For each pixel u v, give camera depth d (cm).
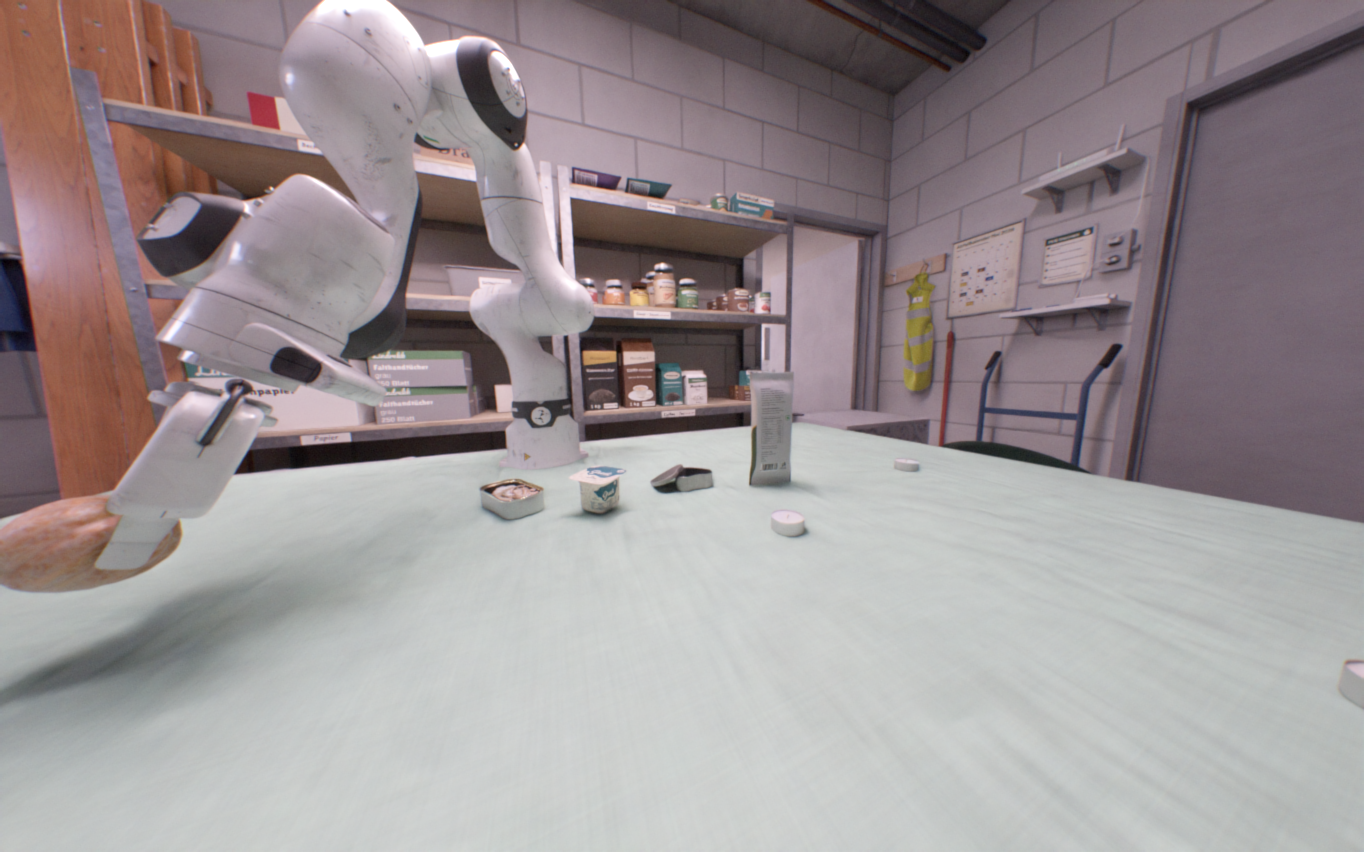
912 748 16.1
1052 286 154.3
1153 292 128.3
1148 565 30.2
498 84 45.2
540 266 61.8
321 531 41.2
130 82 87.7
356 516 45.5
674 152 166.6
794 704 18.4
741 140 179.2
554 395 68.2
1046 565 30.6
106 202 75.7
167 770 15.9
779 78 183.5
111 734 17.7
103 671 21.6
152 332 80.4
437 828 13.6
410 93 39.4
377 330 38.5
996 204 171.1
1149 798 14.0
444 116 47.4
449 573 31.6
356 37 34.9
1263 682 19.0
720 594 27.6
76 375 86.0
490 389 148.2
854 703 18.3
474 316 65.5
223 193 111.8
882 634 23.1
